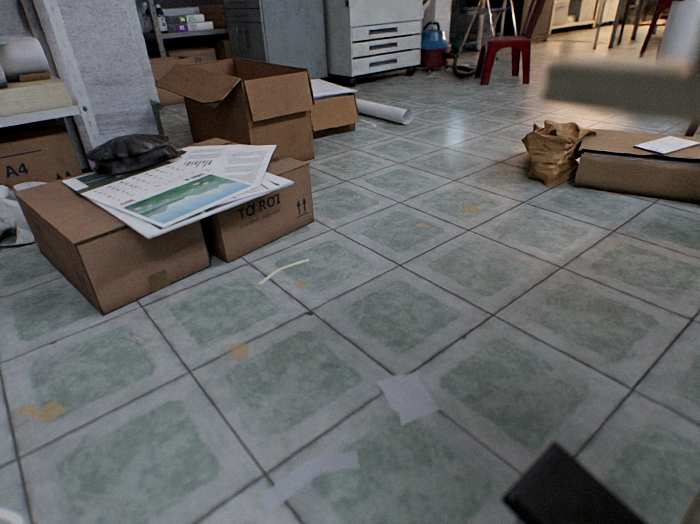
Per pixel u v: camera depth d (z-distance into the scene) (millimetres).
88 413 833
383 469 711
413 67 3836
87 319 1081
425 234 1383
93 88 1951
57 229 1053
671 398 807
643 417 775
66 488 705
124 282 1100
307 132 1980
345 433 772
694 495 655
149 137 1405
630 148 1598
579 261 1213
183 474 718
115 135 2074
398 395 839
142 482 709
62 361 957
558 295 1086
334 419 798
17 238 1428
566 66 311
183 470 724
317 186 1764
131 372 920
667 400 804
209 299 1132
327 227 1452
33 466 742
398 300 1095
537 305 1056
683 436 739
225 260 1282
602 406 798
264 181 1247
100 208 1152
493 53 3309
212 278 1218
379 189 1711
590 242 1299
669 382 839
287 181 1246
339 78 3949
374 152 2104
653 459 706
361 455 734
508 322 1007
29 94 1448
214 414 819
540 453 724
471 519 639
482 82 3403
